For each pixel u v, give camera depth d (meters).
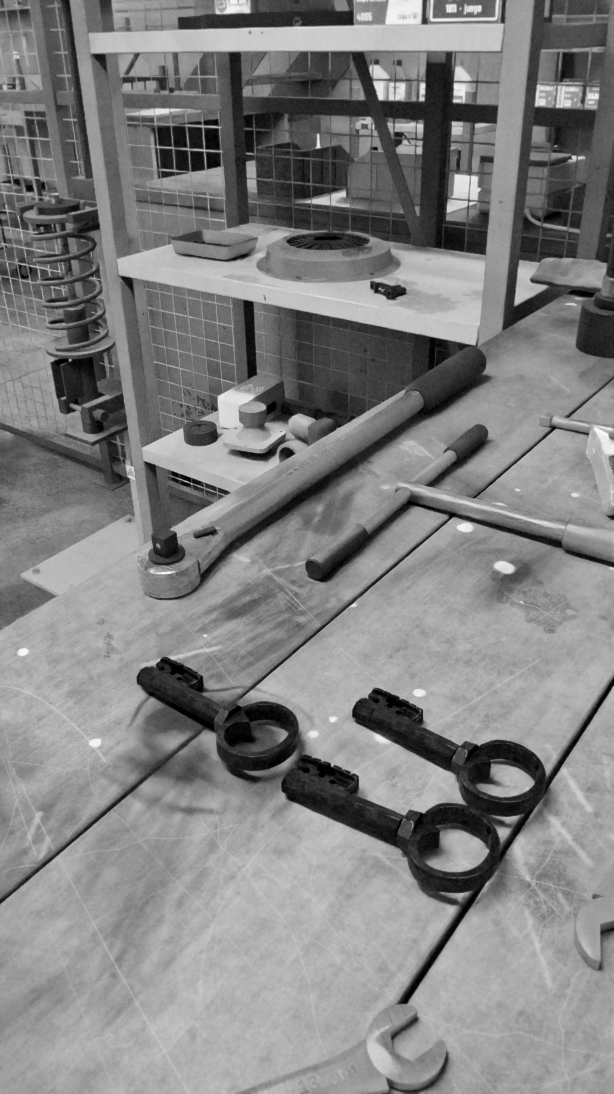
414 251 1.529
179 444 1.738
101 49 1.332
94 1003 0.332
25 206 1.776
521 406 0.837
